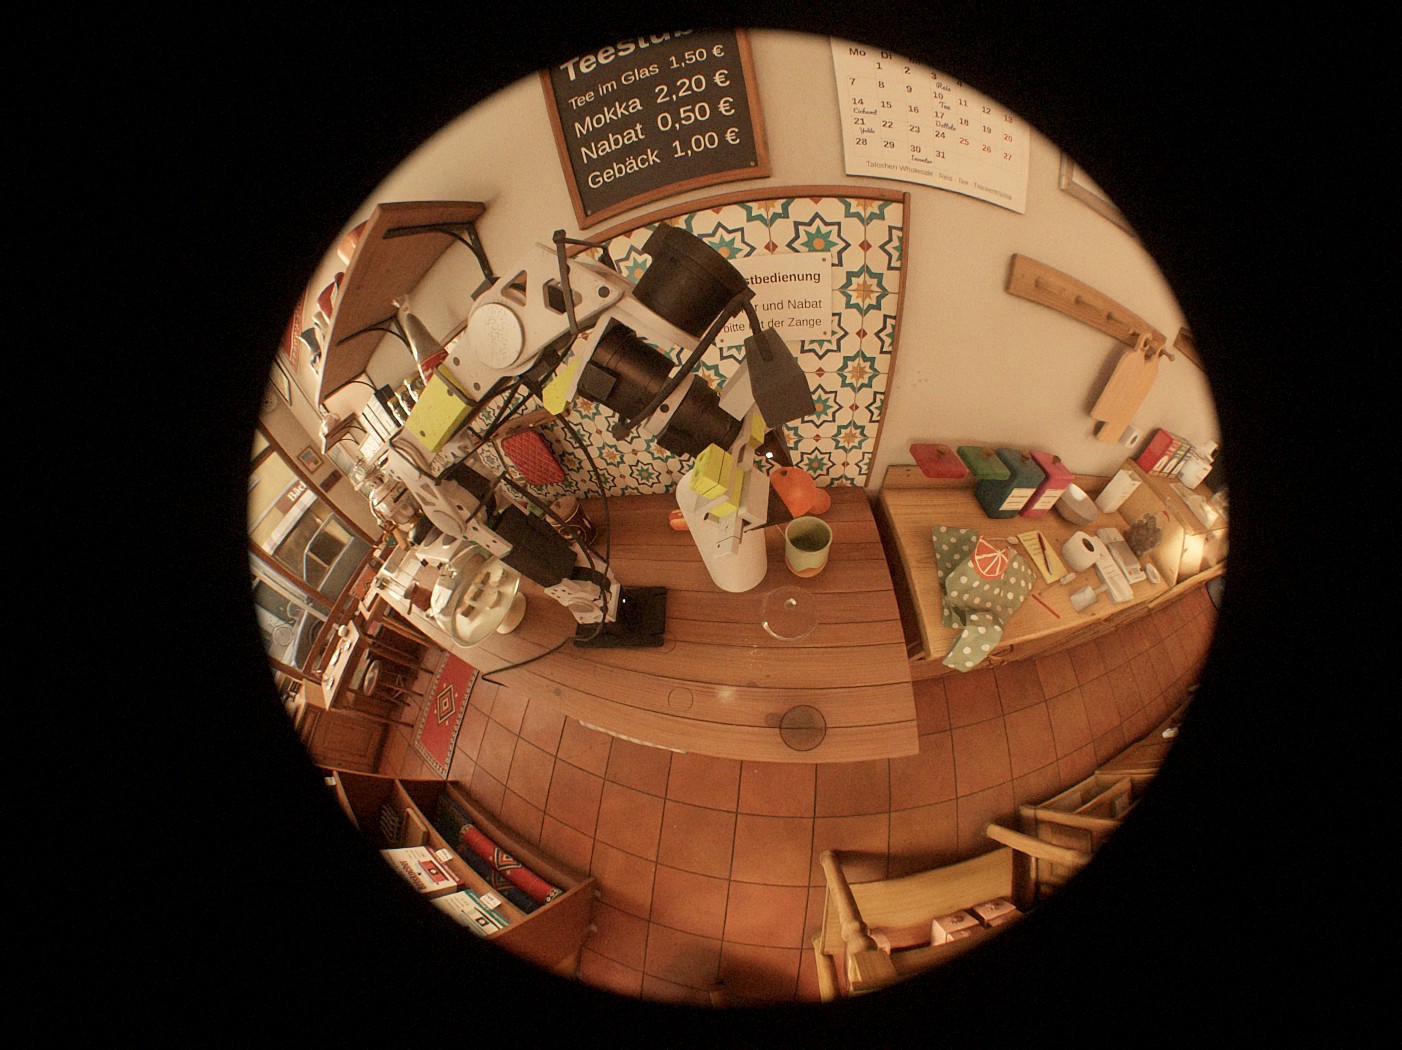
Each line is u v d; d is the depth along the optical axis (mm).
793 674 383
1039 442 436
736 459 190
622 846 602
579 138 123
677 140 151
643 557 591
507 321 92
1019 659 833
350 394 380
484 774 741
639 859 564
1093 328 191
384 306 192
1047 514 468
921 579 449
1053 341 258
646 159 171
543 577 288
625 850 589
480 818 508
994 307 267
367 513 1107
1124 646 563
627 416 173
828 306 341
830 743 300
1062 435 397
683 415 170
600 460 655
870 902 301
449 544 641
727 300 131
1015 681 794
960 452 466
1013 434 445
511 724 980
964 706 818
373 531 1167
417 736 780
